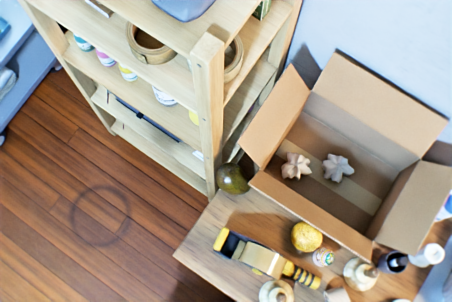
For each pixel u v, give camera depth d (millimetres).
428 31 1052
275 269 1327
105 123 2137
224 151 1789
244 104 1454
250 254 1338
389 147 1393
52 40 1413
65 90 2365
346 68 1315
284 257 1445
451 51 1058
